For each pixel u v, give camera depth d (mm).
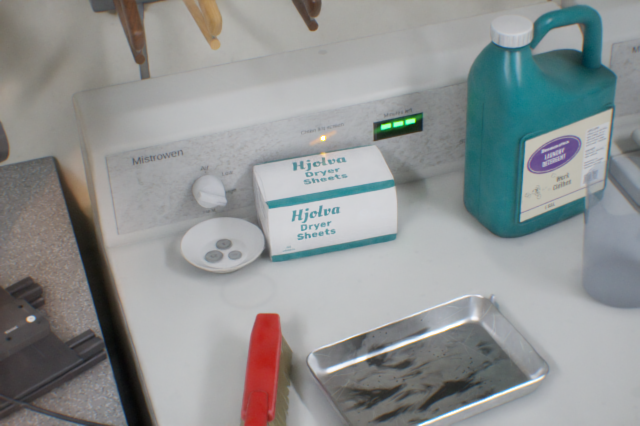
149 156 1640
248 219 1741
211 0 1291
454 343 1530
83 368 1518
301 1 1373
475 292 1604
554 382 1475
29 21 1766
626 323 1549
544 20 1574
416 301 1595
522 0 1995
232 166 1688
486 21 1790
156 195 1677
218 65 1724
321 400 1466
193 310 1598
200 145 1654
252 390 1396
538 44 1755
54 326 1592
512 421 1429
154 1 1749
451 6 1962
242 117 1658
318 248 1668
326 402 1463
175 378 1504
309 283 1630
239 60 1902
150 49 1847
